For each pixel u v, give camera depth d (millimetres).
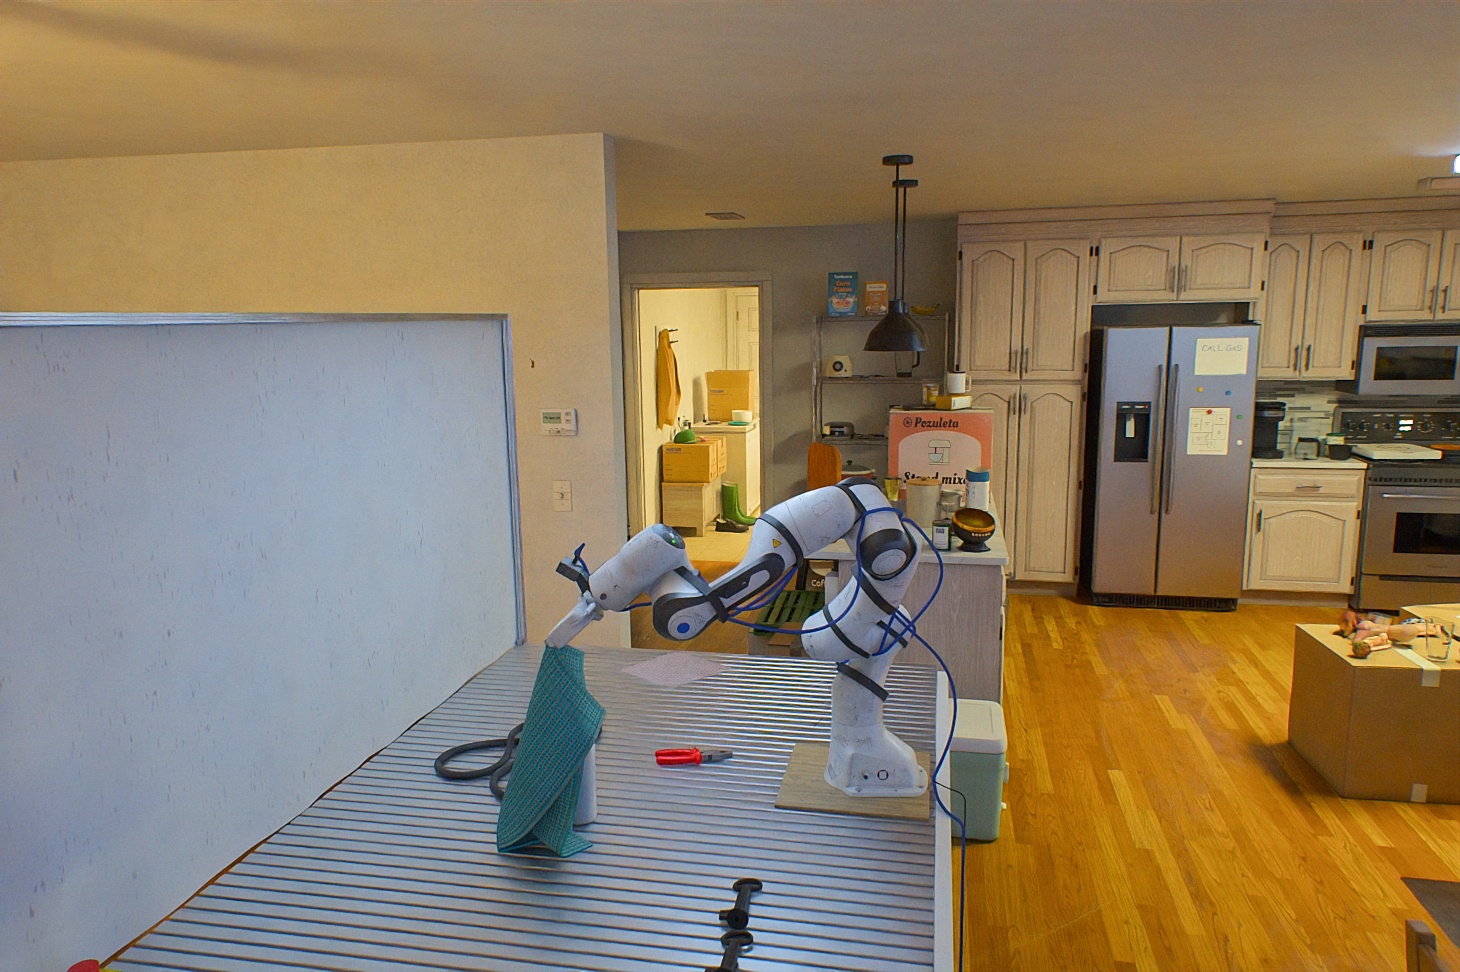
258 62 2441
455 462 2796
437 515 2691
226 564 1906
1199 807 3786
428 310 3641
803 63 2513
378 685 2423
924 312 6710
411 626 2577
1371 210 6047
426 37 2239
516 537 3164
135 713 1697
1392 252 6050
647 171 4314
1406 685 3743
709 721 2575
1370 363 6119
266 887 1859
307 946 1681
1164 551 6143
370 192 3611
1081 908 3158
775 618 4696
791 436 7343
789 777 2236
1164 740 4373
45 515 1525
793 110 3084
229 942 1708
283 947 1686
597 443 3591
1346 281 6133
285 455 2068
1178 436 6015
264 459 1997
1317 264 6141
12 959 1491
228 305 3807
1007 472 6448
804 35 2264
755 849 1956
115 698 1658
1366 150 4140
